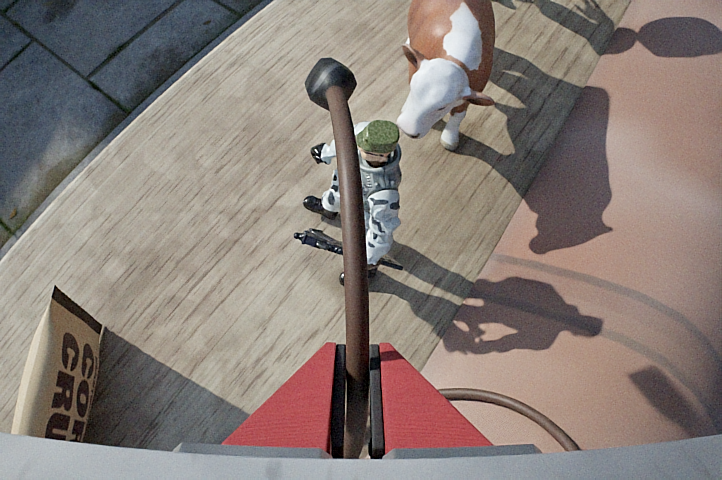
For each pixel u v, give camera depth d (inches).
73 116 44.00
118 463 2.07
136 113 44.72
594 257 9.99
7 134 42.76
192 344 9.98
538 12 13.67
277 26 12.46
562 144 12.03
